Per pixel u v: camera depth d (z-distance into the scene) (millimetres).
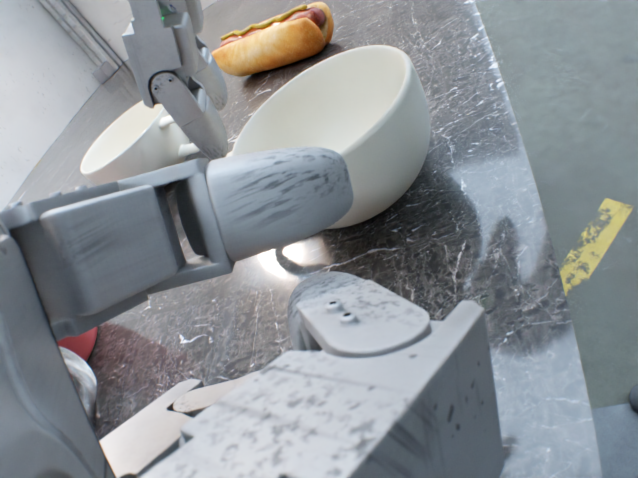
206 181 96
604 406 792
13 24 910
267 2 726
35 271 82
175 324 288
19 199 788
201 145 222
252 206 97
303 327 77
